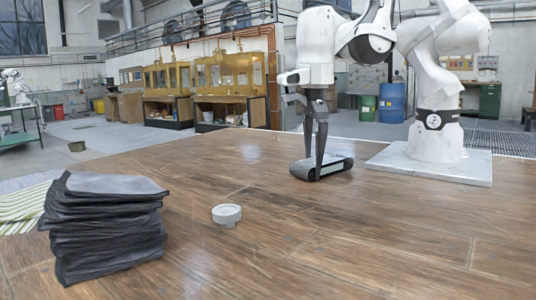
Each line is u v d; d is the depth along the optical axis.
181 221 0.539
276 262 0.406
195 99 6.155
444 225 0.464
